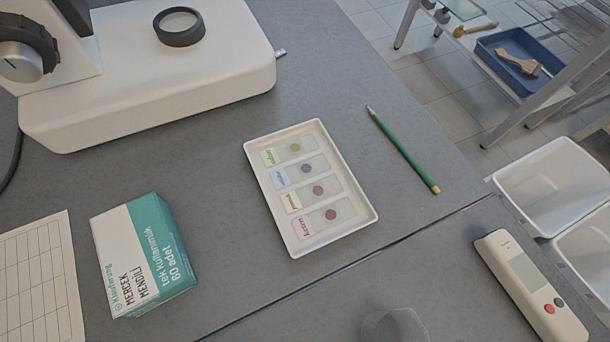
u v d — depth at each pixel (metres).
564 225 0.783
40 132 0.293
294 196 0.326
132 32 0.362
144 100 0.316
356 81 0.423
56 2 0.263
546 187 1.036
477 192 0.344
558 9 1.362
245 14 0.388
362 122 0.387
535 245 0.316
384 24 1.922
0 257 0.286
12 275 0.279
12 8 0.242
